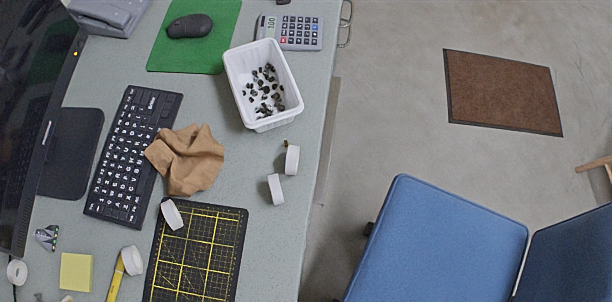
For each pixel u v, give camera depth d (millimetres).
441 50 1797
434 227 1030
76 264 700
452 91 1699
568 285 715
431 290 967
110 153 774
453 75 1731
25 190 641
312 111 830
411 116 1667
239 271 710
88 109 828
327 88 851
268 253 724
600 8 1976
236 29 914
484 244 1002
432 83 1728
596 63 1801
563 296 715
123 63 886
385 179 1566
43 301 677
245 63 838
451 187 1550
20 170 625
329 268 1442
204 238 731
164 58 882
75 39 767
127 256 666
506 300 951
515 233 1019
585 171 1566
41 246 721
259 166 787
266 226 743
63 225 740
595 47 1845
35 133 666
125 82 866
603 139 1627
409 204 1053
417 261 998
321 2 943
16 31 575
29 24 608
